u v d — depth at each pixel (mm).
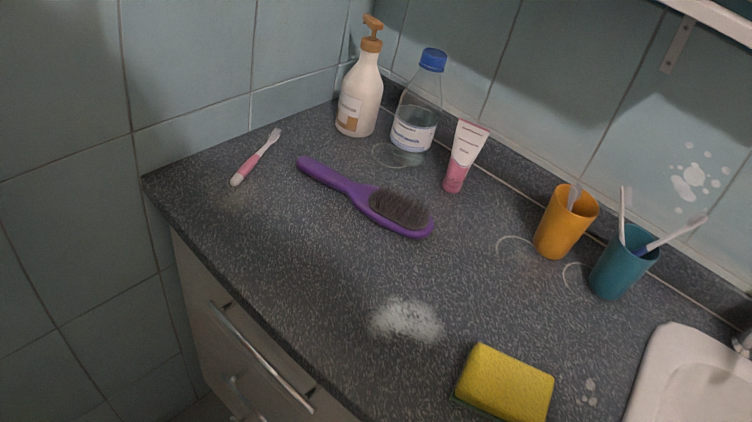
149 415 849
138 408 801
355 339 448
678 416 527
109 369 672
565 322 526
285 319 447
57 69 397
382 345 449
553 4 616
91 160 485
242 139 685
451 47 748
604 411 422
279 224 559
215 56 579
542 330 509
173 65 528
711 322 566
